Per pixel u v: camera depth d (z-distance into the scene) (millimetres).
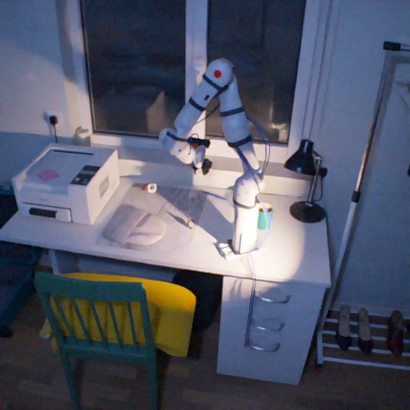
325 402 1982
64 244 1771
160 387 2037
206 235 1854
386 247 2218
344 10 1646
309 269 1688
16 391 1969
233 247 1746
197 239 1829
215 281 2317
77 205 1826
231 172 2107
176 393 2013
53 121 2121
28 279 2437
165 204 2043
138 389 2023
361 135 1917
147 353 1652
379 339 2169
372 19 1643
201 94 1472
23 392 1968
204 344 2267
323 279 1641
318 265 1709
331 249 2287
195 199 2088
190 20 1891
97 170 1892
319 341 2150
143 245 1782
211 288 2376
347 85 1807
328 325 2393
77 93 2184
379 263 2282
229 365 2030
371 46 1701
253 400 1991
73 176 1908
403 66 1718
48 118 2144
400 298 2389
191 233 1861
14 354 2151
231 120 1499
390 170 1982
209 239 1831
